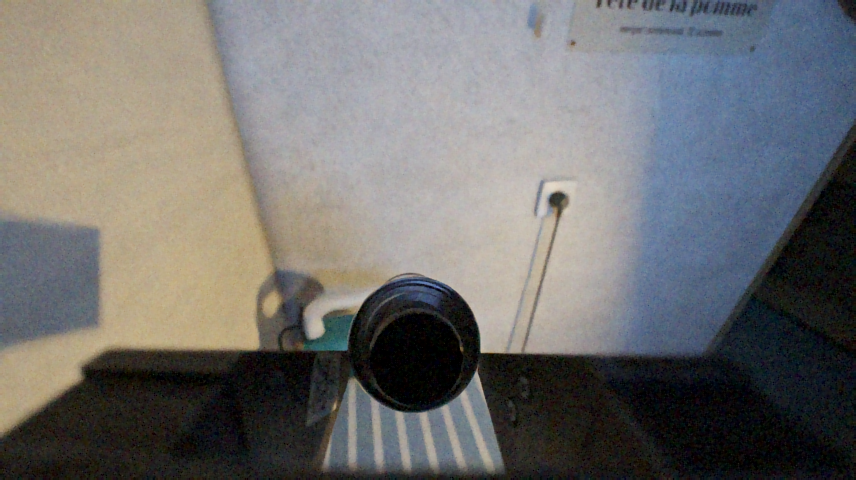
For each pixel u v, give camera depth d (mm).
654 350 992
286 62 451
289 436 69
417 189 582
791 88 613
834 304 1659
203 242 357
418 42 467
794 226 920
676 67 552
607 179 643
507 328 816
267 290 558
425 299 131
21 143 171
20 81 172
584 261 746
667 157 642
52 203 187
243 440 50
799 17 545
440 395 105
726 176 694
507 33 481
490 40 482
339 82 475
